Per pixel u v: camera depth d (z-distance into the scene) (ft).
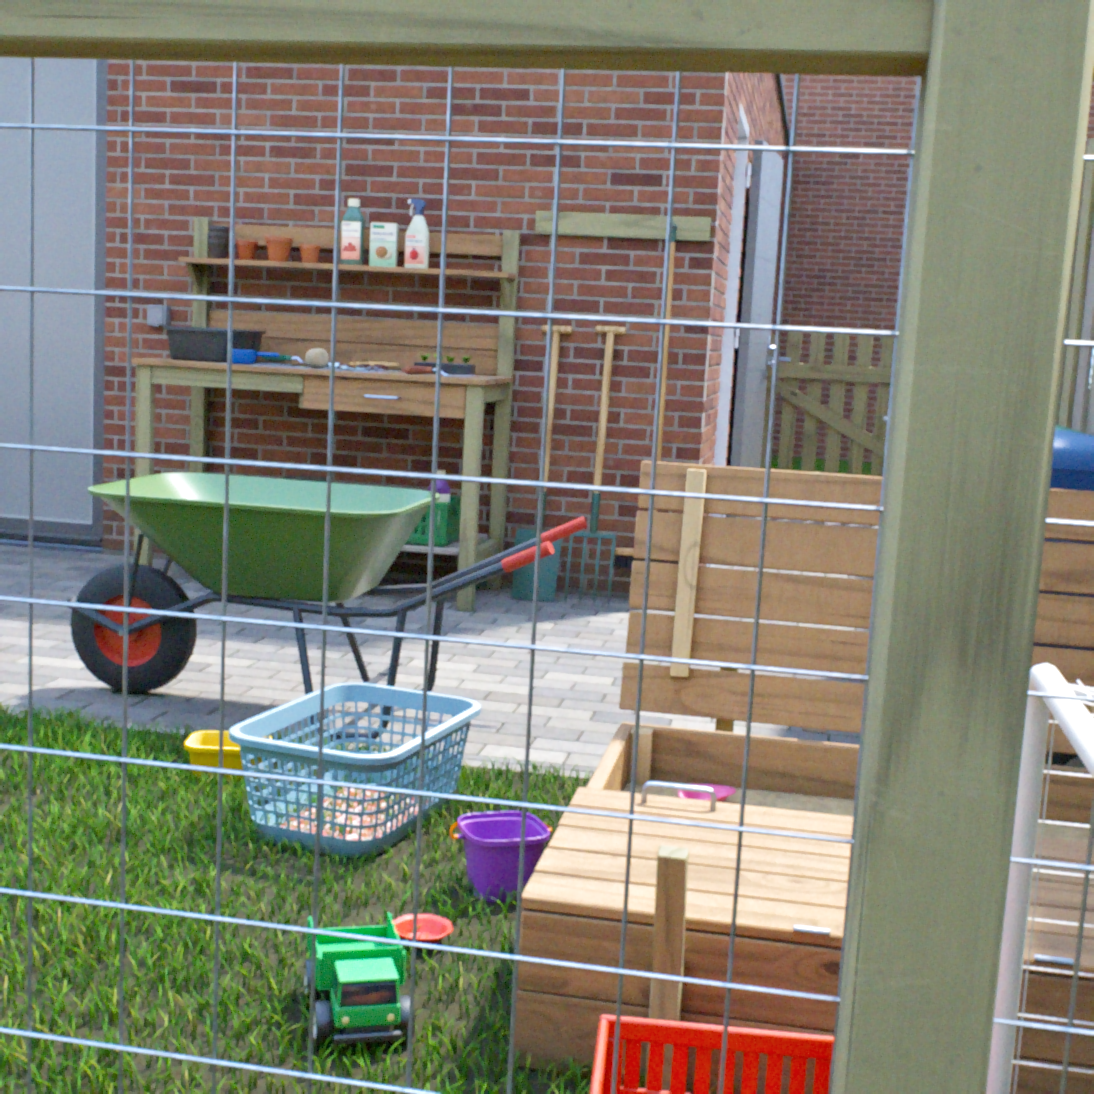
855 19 1.859
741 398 25.205
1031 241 1.831
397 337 19.773
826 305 46.363
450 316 19.730
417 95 19.419
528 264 19.457
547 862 7.329
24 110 20.977
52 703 12.987
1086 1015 6.436
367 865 9.483
